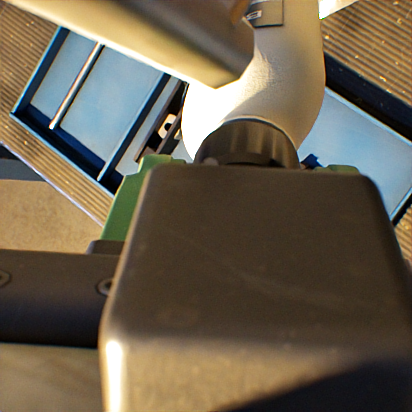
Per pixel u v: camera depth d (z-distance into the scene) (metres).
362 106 0.567
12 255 0.105
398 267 0.068
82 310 0.094
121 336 0.060
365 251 0.070
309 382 0.060
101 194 0.663
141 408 0.063
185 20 0.079
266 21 0.201
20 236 1.788
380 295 0.064
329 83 0.577
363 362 0.059
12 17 0.700
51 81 0.679
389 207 0.556
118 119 0.650
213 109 0.188
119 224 0.126
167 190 0.080
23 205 1.783
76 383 0.081
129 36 0.074
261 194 0.080
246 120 0.177
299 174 0.085
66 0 0.061
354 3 0.568
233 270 0.067
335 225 0.075
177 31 0.079
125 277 0.066
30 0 0.059
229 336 0.059
